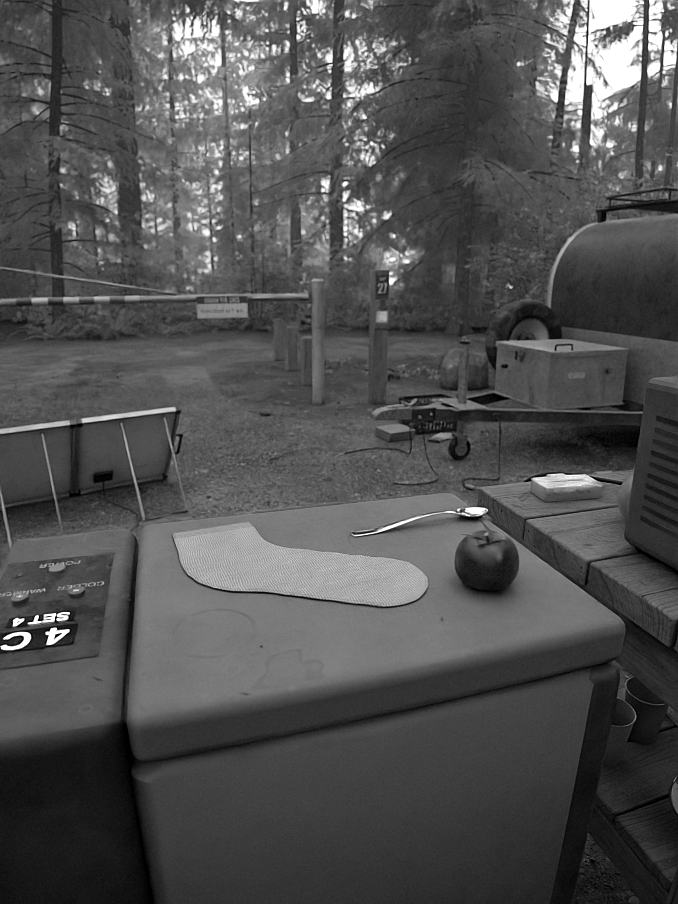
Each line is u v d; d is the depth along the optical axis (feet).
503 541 1.890
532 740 1.748
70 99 46.918
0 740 1.279
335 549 2.215
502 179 35.742
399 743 1.592
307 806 1.561
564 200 33.876
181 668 1.523
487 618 1.757
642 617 2.026
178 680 1.476
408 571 2.025
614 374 11.734
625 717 3.193
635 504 2.296
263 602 1.847
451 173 39.231
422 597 1.878
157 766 1.428
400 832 1.695
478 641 1.643
